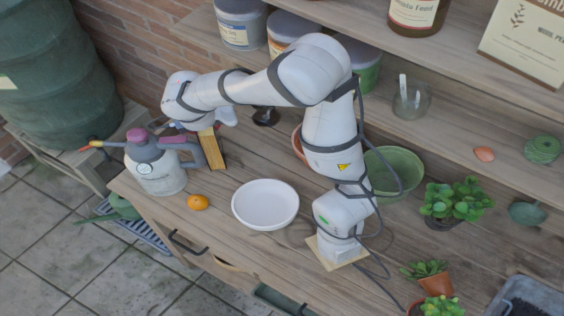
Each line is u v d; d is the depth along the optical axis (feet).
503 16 2.654
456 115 3.772
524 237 4.651
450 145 3.652
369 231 4.719
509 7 2.590
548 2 2.431
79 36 5.905
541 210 4.243
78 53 5.930
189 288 7.419
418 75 3.888
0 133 7.850
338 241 4.048
